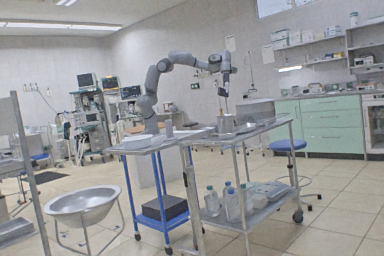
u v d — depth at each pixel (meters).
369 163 3.780
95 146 6.424
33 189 1.185
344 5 4.237
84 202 1.562
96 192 1.583
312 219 2.586
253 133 2.044
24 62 6.845
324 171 3.750
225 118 1.975
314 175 3.663
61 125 6.792
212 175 4.281
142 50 7.362
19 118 1.158
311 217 2.625
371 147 3.832
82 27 6.743
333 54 4.324
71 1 4.975
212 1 5.728
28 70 6.902
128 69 7.879
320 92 4.381
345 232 2.298
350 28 4.011
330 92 4.220
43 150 7.035
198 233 1.687
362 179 3.296
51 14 5.690
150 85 2.438
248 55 5.412
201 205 3.257
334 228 2.383
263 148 5.462
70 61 7.617
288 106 4.442
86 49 7.935
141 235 2.778
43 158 6.662
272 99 2.363
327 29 4.219
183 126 6.297
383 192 2.882
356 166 3.749
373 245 2.070
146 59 7.322
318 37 4.336
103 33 7.927
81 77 6.494
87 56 7.948
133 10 6.268
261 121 2.324
